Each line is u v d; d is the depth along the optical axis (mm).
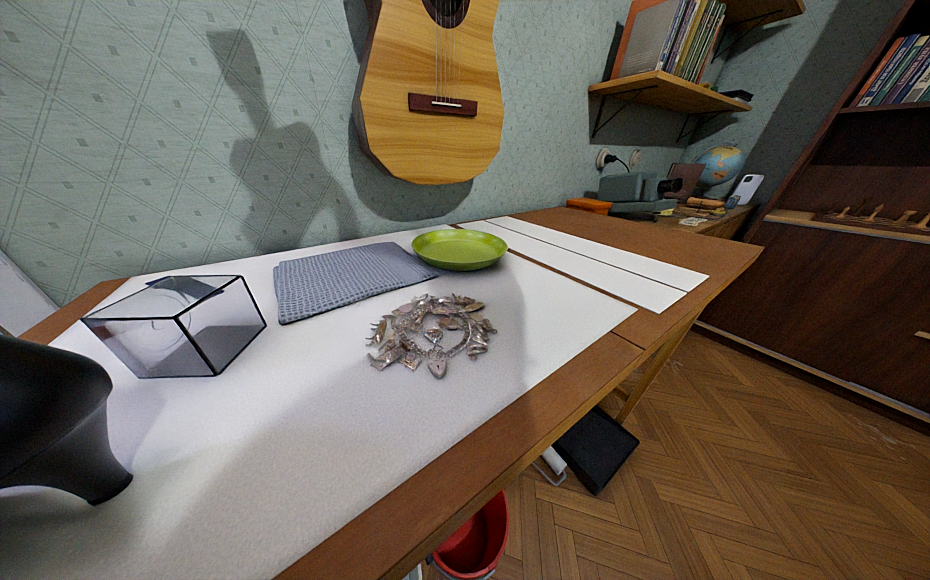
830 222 955
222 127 417
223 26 372
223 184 449
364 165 562
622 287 375
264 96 428
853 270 943
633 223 729
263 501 145
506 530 538
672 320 303
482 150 573
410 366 234
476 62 480
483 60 485
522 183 858
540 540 658
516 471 180
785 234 1059
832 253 973
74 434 118
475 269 422
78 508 142
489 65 496
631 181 880
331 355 249
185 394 209
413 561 138
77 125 342
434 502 145
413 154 491
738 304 1234
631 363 248
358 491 149
